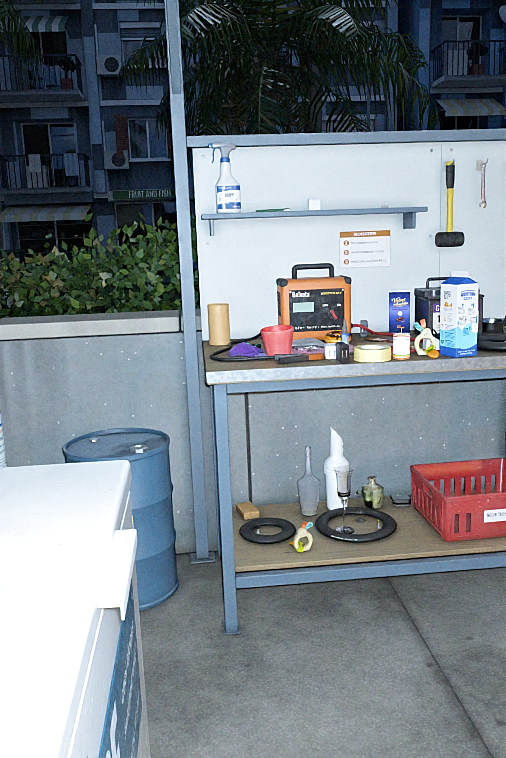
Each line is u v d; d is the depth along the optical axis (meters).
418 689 1.999
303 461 2.886
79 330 2.682
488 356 2.174
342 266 2.708
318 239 2.680
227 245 2.650
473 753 1.748
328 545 2.449
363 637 2.265
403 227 2.694
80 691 0.763
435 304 2.533
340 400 2.849
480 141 2.666
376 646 2.213
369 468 2.921
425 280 2.753
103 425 2.773
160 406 2.780
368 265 2.717
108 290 3.398
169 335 2.727
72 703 0.716
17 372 2.698
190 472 2.847
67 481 1.328
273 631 2.318
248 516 2.693
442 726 1.847
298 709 1.933
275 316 2.723
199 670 2.124
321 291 2.519
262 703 1.964
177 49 2.336
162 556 2.506
